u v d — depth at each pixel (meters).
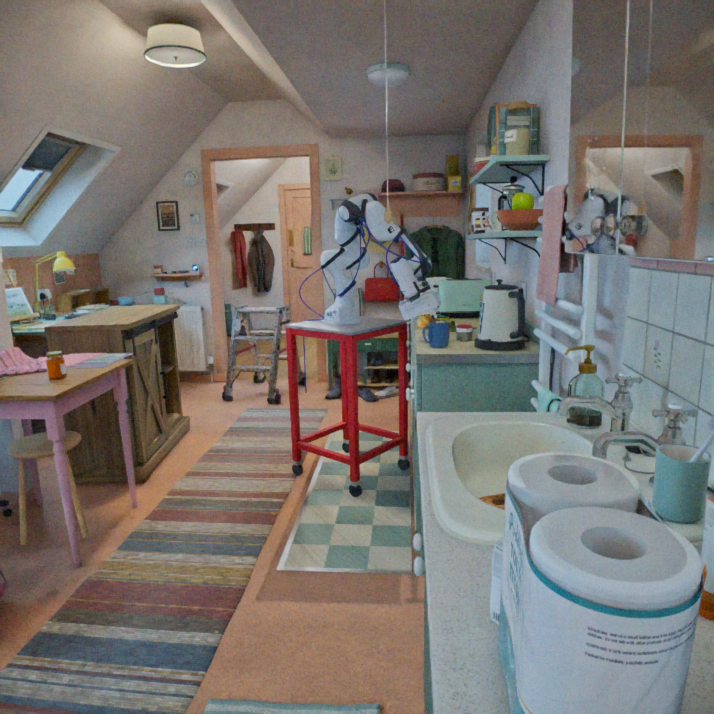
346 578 2.088
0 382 2.183
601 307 1.416
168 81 3.699
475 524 0.767
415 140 4.620
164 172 4.812
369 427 3.191
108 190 4.272
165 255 5.022
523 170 2.165
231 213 7.469
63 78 2.870
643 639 0.316
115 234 5.021
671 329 1.015
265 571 2.144
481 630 0.572
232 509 2.655
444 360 1.912
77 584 2.062
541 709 0.364
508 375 1.918
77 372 2.335
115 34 2.911
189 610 1.904
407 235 2.486
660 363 1.062
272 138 4.718
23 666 1.626
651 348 1.102
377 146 4.657
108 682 1.571
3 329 2.582
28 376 2.280
